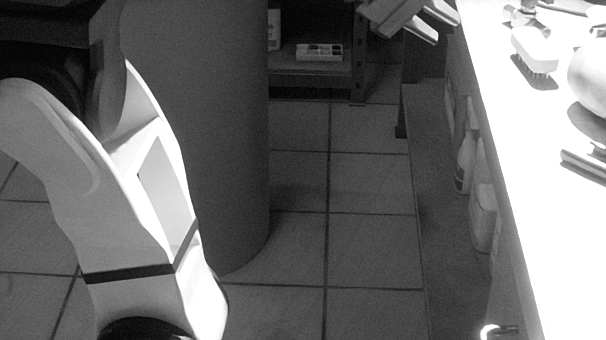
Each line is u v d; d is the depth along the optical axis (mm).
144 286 993
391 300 2081
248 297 2084
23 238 2256
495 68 1087
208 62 1833
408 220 2347
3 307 2033
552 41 1159
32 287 2096
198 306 1046
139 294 1001
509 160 910
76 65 873
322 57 2848
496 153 934
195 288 1047
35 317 2008
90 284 1004
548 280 750
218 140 1944
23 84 842
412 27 1184
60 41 823
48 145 863
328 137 2697
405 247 2250
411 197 2436
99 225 927
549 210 836
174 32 1769
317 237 2281
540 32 1137
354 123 2768
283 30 3054
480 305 1793
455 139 2230
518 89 1042
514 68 1088
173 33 1770
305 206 2394
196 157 1940
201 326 1041
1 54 869
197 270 1058
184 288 1007
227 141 1961
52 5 789
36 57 862
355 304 2068
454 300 1806
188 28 1774
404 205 2404
